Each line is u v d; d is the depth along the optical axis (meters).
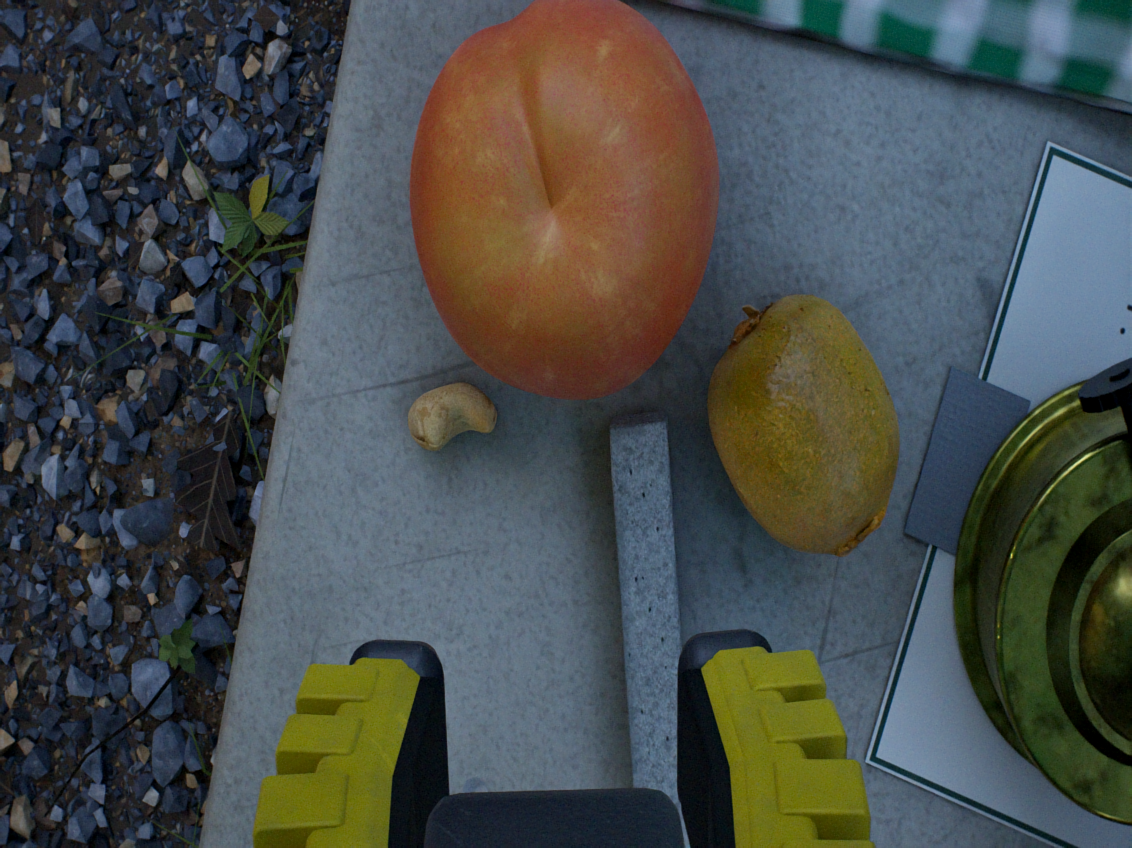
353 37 0.471
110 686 1.300
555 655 0.489
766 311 0.446
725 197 0.465
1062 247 0.457
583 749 0.493
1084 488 0.427
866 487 0.432
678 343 0.473
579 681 0.490
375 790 0.207
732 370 0.441
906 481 0.472
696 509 0.479
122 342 1.264
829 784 0.204
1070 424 0.452
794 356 0.432
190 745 1.304
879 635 0.479
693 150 0.406
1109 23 0.437
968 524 0.467
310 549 0.492
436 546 0.488
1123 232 0.455
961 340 0.465
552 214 0.399
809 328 0.434
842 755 0.214
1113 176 0.453
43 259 1.257
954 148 0.457
